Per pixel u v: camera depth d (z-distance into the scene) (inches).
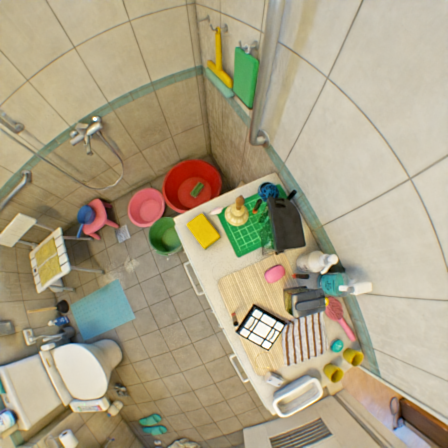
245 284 22.46
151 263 53.75
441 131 4.59
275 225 16.65
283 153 21.99
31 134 22.05
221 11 13.92
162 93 32.29
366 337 17.92
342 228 17.32
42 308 39.90
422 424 22.26
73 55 15.70
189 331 48.79
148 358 46.65
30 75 13.61
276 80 15.32
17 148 21.80
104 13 12.50
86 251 55.03
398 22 3.28
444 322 6.62
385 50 4.90
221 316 21.76
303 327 20.25
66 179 38.19
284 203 17.21
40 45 11.09
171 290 51.76
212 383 44.54
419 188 7.42
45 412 19.29
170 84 31.01
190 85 33.38
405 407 31.66
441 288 6.96
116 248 55.07
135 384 44.16
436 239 7.02
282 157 22.70
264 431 35.62
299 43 9.81
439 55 2.74
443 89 3.45
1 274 30.97
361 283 13.54
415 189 7.75
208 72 24.59
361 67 7.01
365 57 6.28
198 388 44.13
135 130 38.05
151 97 31.95
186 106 38.66
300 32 8.90
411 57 3.94
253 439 33.35
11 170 24.18
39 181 32.50
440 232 6.61
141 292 51.69
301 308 16.08
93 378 29.29
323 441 24.10
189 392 43.75
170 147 49.93
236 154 39.06
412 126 6.17
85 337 47.70
